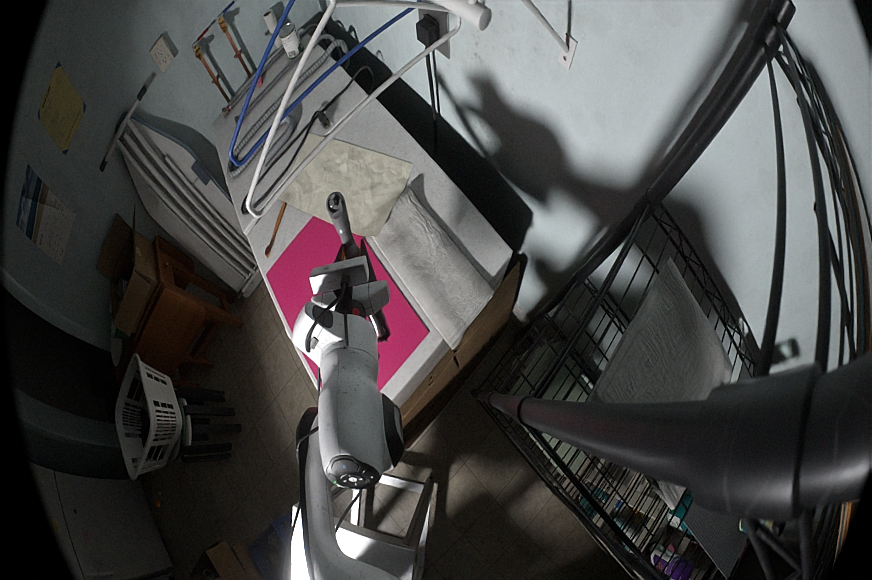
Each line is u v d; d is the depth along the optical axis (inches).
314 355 14.84
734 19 5.97
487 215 41.52
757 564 17.70
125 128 21.73
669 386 11.68
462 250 28.13
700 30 7.97
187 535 41.86
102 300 26.80
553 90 19.02
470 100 28.28
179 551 39.15
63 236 13.29
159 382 31.57
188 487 46.84
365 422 12.27
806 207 5.73
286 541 40.27
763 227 9.16
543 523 47.47
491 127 28.27
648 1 9.54
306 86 35.61
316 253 28.43
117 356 28.38
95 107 14.45
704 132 9.32
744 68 5.88
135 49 17.93
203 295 55.56
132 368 27.62
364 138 32.26
